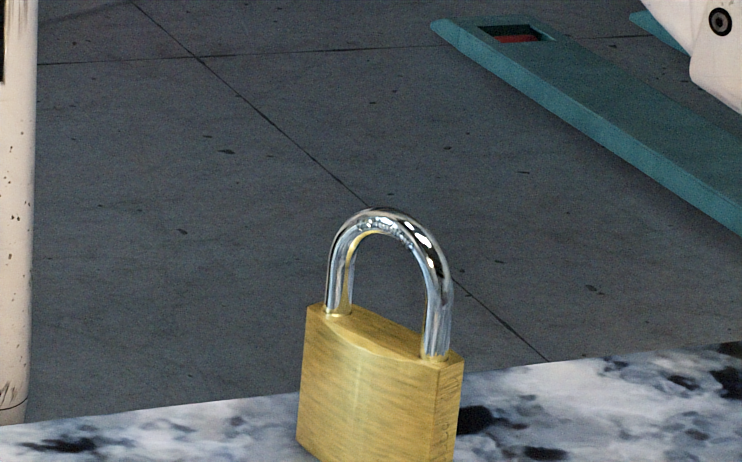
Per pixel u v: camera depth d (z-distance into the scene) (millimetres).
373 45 3522
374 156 3010
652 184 3004
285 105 3188
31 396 2217
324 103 3213
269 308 2482
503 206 2868
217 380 2291
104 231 2658
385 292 2557
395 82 3343
